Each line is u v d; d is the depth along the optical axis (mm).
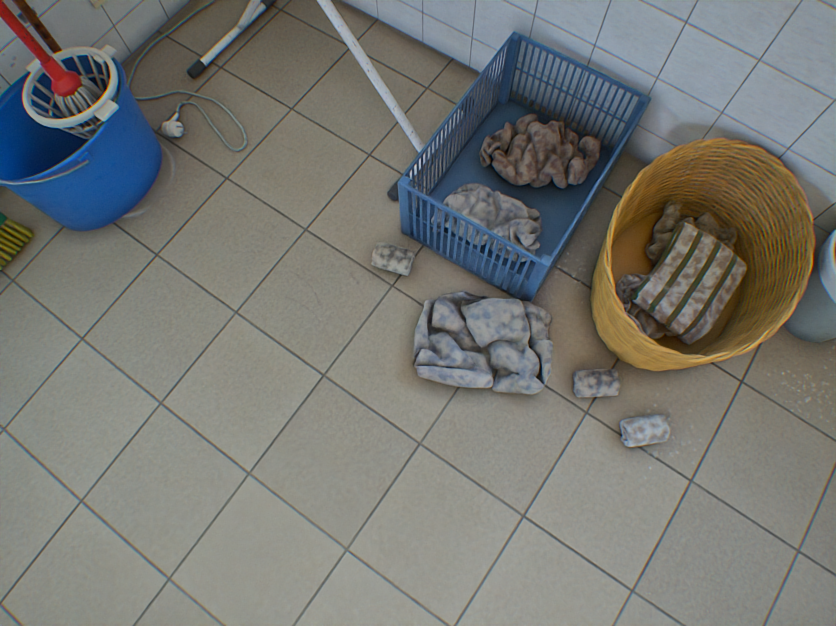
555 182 1322
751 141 1155
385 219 1346
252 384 1216
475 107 1309
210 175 1391
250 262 1311
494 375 1219
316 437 1178
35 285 1297
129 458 1165
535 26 1256
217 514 1128
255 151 1413
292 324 1261
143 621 1061
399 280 1294
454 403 1200
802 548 1094
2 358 1238
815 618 1050
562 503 1130
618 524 1116
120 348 1245
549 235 1324
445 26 1426
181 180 1387
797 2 880
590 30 1176
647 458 1158
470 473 1152
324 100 1463
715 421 1181
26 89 1146
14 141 1223
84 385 1217
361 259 1312
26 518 1124
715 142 1147
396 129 1431
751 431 1173
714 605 1062
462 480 1147
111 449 1171
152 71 1504
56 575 1088
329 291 1286
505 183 1371
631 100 1228
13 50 1244
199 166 1400
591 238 1325
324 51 1518
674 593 1071
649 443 1139
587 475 1148
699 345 1230
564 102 1350
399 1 1449
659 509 1124
